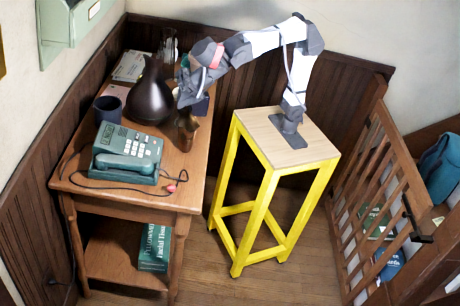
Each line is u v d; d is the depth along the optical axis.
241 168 2.147
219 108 1.895
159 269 1.402
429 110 1.863
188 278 1.662
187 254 1.761
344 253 1.934
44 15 0.753
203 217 1.954
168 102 1.202
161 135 1.218
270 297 1.663
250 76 1.771
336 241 1.863
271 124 1.415
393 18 1.556
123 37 1.611
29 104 0.823
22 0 0.676
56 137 1.021
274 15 1.583
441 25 1.555
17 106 0.761
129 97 1.189
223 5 1.561
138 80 1.192
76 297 1.429
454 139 1.628
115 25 1.460
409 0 1.495
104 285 1.544
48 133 0.934
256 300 1.639
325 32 1.622
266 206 1.372
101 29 1.289
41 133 0.900
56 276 1.162
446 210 1.755
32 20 0.746
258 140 1.324
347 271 1.850
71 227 1.143
